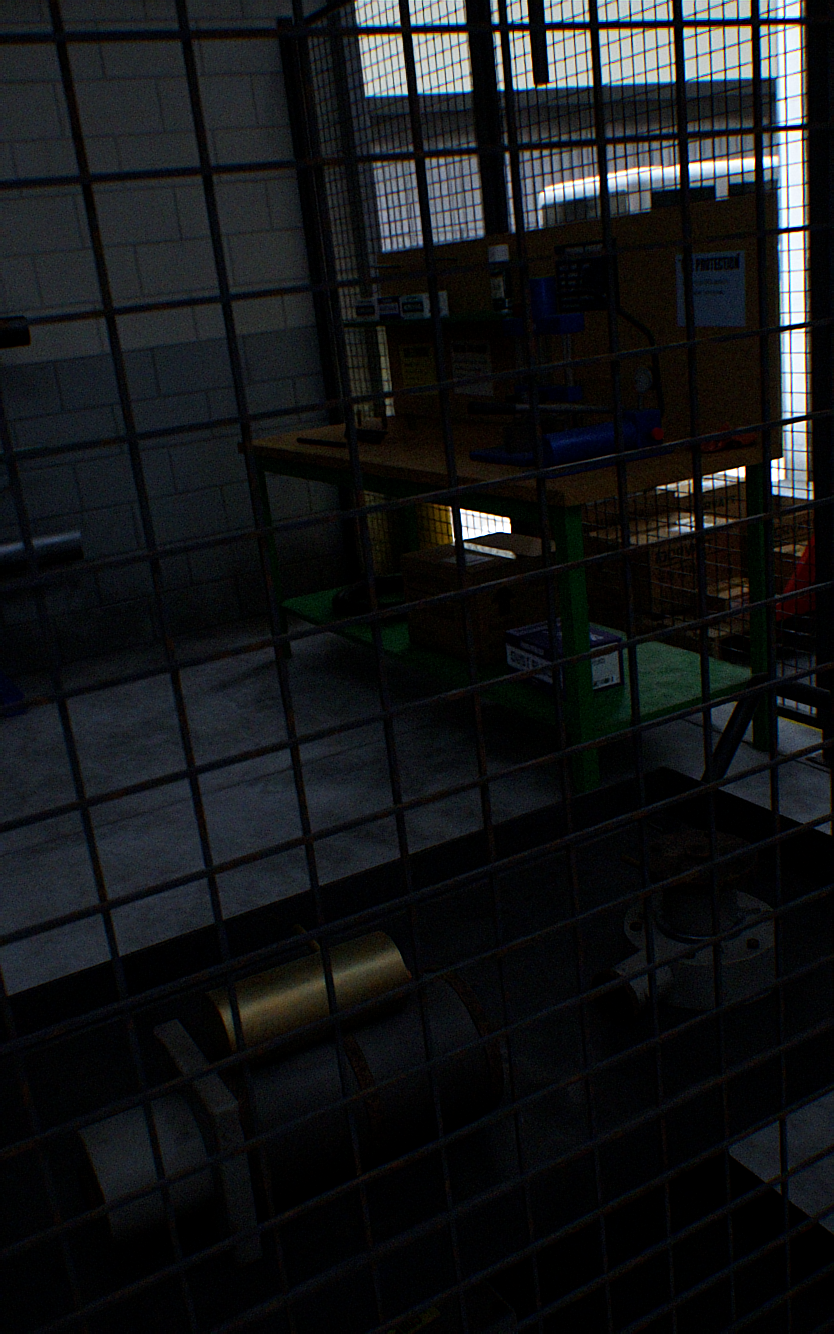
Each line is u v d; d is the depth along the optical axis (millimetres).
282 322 5326
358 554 5646
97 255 486
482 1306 1191
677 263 3356
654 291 3463
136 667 4996
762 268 648
